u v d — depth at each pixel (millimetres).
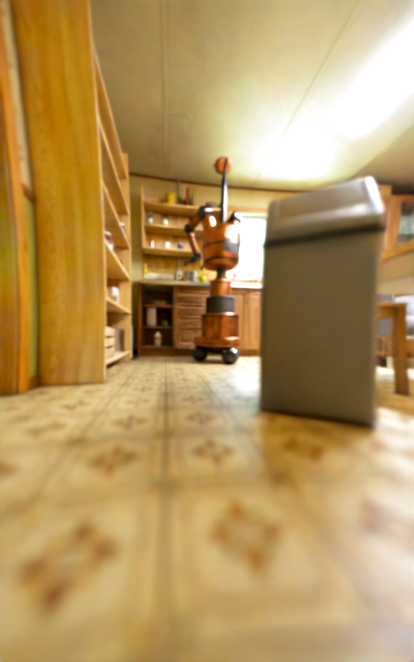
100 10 1894
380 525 412
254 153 2981
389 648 271
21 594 310
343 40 2042
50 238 1346
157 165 3186
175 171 3275
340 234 816
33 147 1336
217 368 2021
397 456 636
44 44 1346
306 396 853
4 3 1281
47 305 1345
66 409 937
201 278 2932
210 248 2353
